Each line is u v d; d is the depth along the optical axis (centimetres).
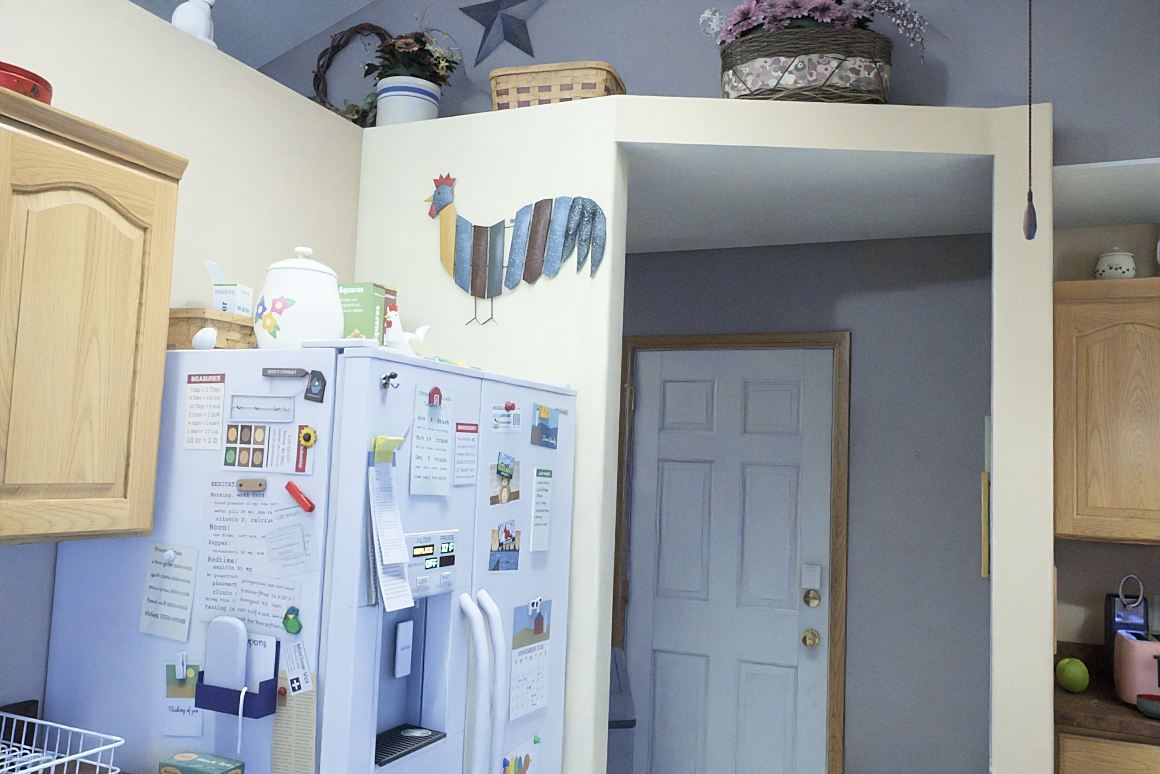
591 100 265.7
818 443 361.0
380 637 174.6
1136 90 265.1
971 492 337.4
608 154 261.9
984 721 329.0
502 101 289.3
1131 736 259.8
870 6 271.7
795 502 363.3
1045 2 277.0
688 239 371.8
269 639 174.3
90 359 172.7
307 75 391.3
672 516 382.4
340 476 172.5
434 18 367.3
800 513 361.6
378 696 190.3
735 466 373.5
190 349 201.5
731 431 375.4
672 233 363.2
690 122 261.8
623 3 334.0
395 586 171.2
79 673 195.1
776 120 261.7
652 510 385.9
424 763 188.4
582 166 264.9
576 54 339.9
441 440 193.5
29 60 196.4
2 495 158.4
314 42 391.4
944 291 347.4
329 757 167.9
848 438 355.3
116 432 177.8
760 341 372.6
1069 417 297.6
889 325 354.3
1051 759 241.5
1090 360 296.8
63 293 167.7
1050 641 243.9
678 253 391.5
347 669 168.0
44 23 199.4
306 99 273.9
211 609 181.9
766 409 370.6
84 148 173.7
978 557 334.5
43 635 199.6
